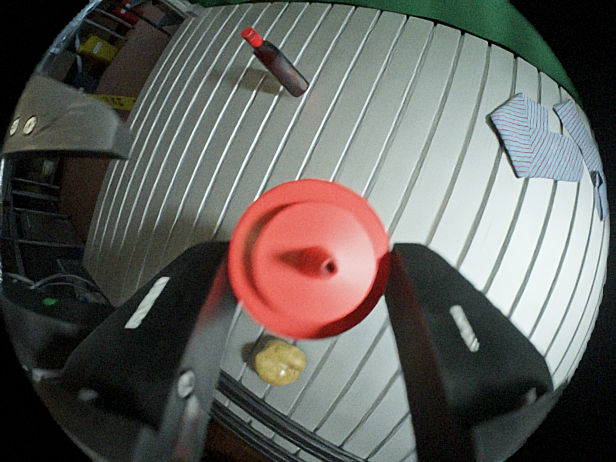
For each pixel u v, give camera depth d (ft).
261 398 1.603
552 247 1.034
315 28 1.665
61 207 8.600
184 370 0.184
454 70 1.328
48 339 0.228
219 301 0.281
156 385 0.165
